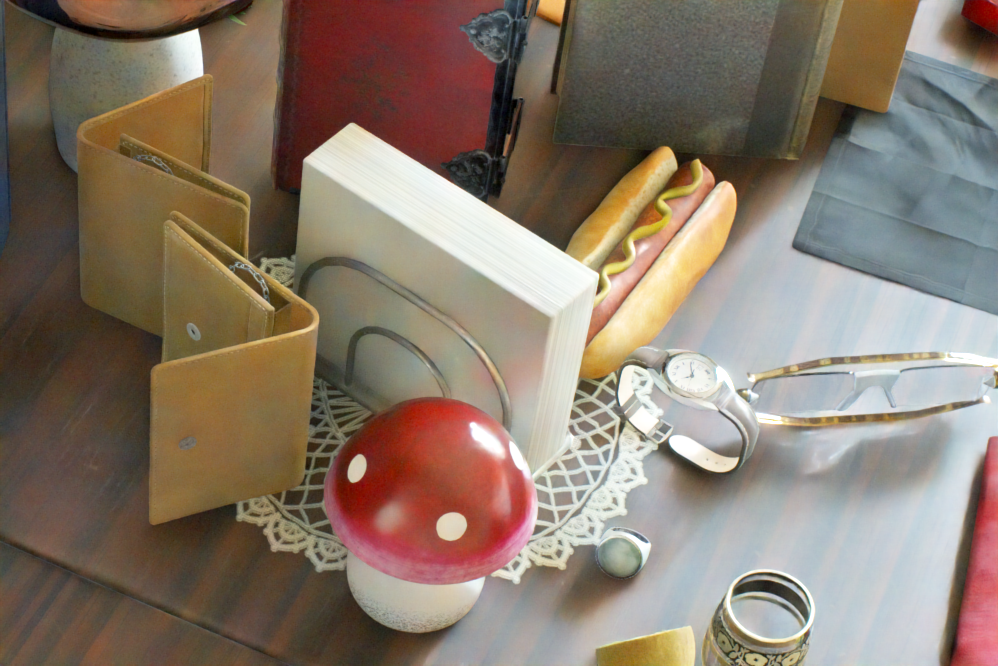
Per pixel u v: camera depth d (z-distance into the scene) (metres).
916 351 1.297
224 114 1.395
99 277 1.270
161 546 1.189
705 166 1.385
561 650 1.157
